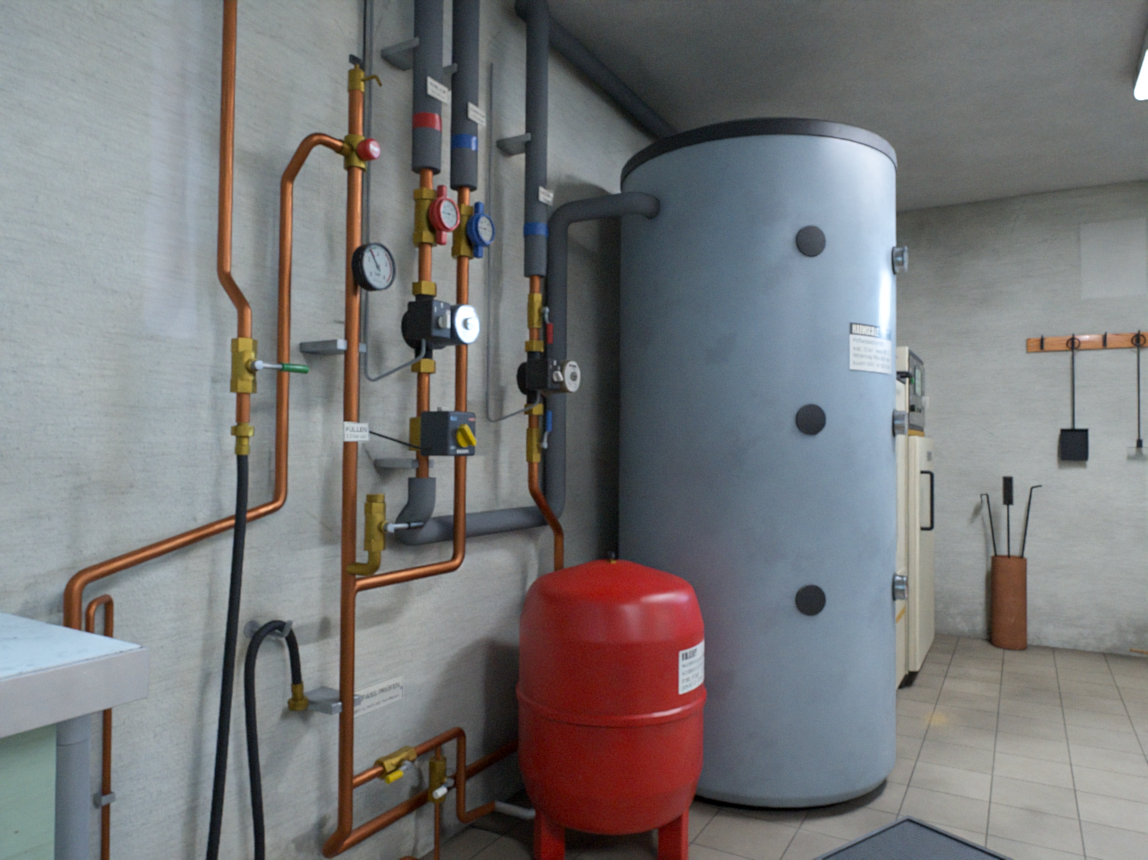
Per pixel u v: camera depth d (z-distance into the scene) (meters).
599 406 2.492
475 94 1.719
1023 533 3.737
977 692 2.963
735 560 1.954
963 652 3.553
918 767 2.257
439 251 1.812
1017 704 2.824
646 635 1.625
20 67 1.050
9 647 0.468
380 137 1.646
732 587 1.955
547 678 1.664
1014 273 3.783
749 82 2.635
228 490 1.327
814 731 1.928
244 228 1.356
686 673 1.675
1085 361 3.627
